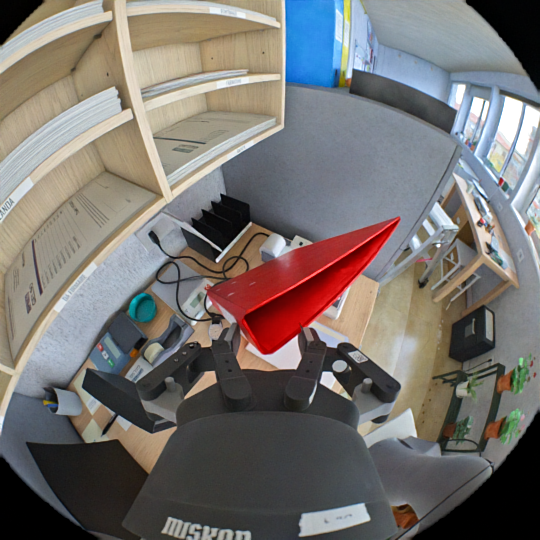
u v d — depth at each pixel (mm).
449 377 851
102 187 258
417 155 274
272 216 665
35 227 208
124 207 215
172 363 99
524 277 450
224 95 389
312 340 130
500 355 471
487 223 864
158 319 501
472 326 823
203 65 341
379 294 1405
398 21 863
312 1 182
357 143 342
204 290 533
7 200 65
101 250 177
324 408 65
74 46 59
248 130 319
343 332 463
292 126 399
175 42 239
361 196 423
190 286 536
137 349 435
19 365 82
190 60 312
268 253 546
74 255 170
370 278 584
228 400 68
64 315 325
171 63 283
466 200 1062
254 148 506
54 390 264
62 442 161
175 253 638
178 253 651
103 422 294
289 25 265
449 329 1104
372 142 320
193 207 620
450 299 1273
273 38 232
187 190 563
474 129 1491
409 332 1174
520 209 613
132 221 201
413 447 240
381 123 280
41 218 216
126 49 87
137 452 260
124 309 517
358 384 86
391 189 361
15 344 92
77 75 131
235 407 66
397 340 1154
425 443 225
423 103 234
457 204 1769
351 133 334
